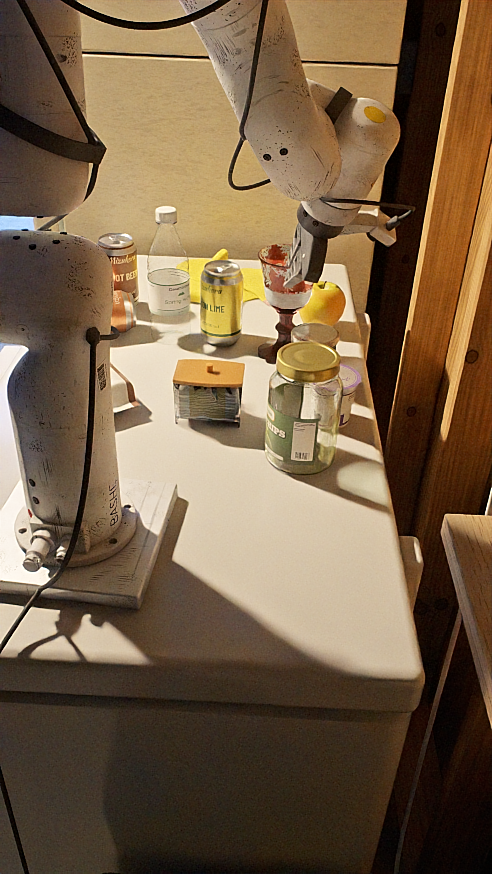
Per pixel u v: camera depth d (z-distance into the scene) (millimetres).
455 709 1387
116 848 851
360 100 821
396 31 1296
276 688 675
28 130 532
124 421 988
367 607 730
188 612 718
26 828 834
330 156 757
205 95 1367
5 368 1132
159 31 1311
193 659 673
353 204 882
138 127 1404
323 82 1346
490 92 1290
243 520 831
